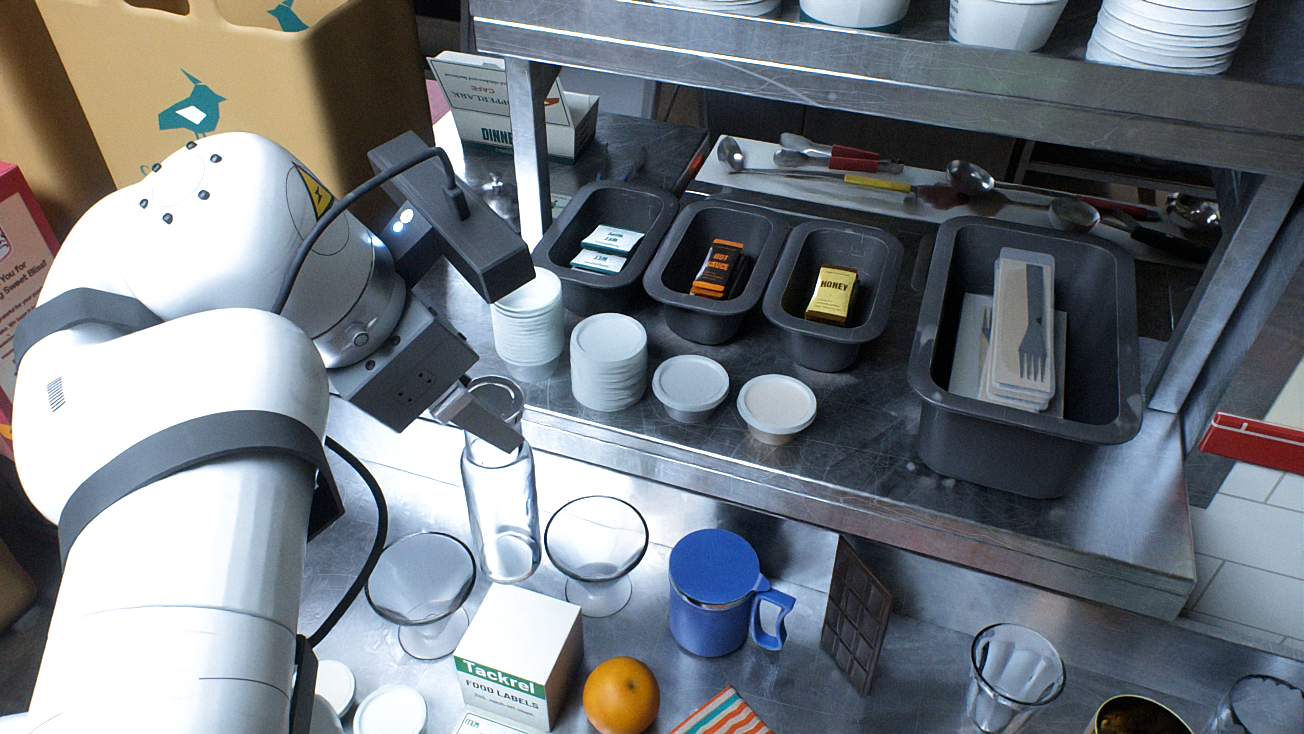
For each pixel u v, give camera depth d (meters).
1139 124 0.636
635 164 1.616
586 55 0.741
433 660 0.943
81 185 0.942
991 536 0.734
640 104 2.356
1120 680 0.932
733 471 0.787
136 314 0.419
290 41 0.753
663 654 0.949
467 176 1.629
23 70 0.859
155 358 0.365
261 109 0.812
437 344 0.507
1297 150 0.616
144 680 0.300
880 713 0.904
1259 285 0.717
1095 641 0.910
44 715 0.300
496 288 0.483
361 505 1.089
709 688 0.922
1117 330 0.749
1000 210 1.592
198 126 0.849
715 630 0.908
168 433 0.345
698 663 0.941
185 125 0.854
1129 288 0.789
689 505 0.988
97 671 0.301
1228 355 0.745
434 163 0.522
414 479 1.119
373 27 0.840
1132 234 1.497
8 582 0.957
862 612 0.855
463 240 0.483
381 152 0.532
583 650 0.937
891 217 1.575
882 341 0.892
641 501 1.011
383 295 0.480
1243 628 0.882
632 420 0.813
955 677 0.932
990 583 0.908
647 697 0.856
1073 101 0.641
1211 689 0.897
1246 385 0.724
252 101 0.809
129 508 0.331
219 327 0.374
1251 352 0.706
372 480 0.461
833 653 0.941
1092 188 3.305
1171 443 0.796
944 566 0.915
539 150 0.878
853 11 0.696
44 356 0.390
